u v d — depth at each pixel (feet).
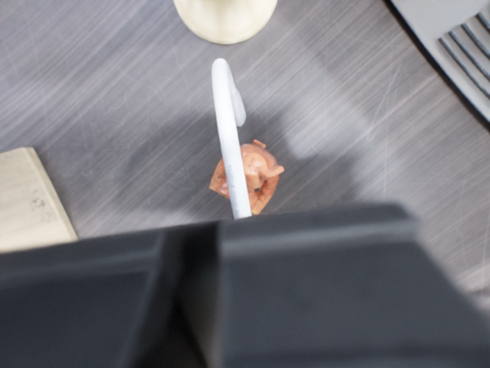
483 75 0.621
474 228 0.767
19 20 0.728
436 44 0.653
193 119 0.747
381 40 0.712
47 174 0.774
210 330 0.185
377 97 0.729
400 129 0.738
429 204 0.762
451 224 0.767
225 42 0.711
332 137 0.745
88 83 0.741
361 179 0.757
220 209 0.776
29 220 0.755
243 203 0.374
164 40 0.723
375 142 0.744
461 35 0.600
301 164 0.756
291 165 0.757
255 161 0.465
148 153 0.761
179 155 0.760
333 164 0.754
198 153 0.758
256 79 0.730
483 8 0.549
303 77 0.727
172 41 0.723
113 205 0.781
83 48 0.731
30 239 0.761
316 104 0.735
